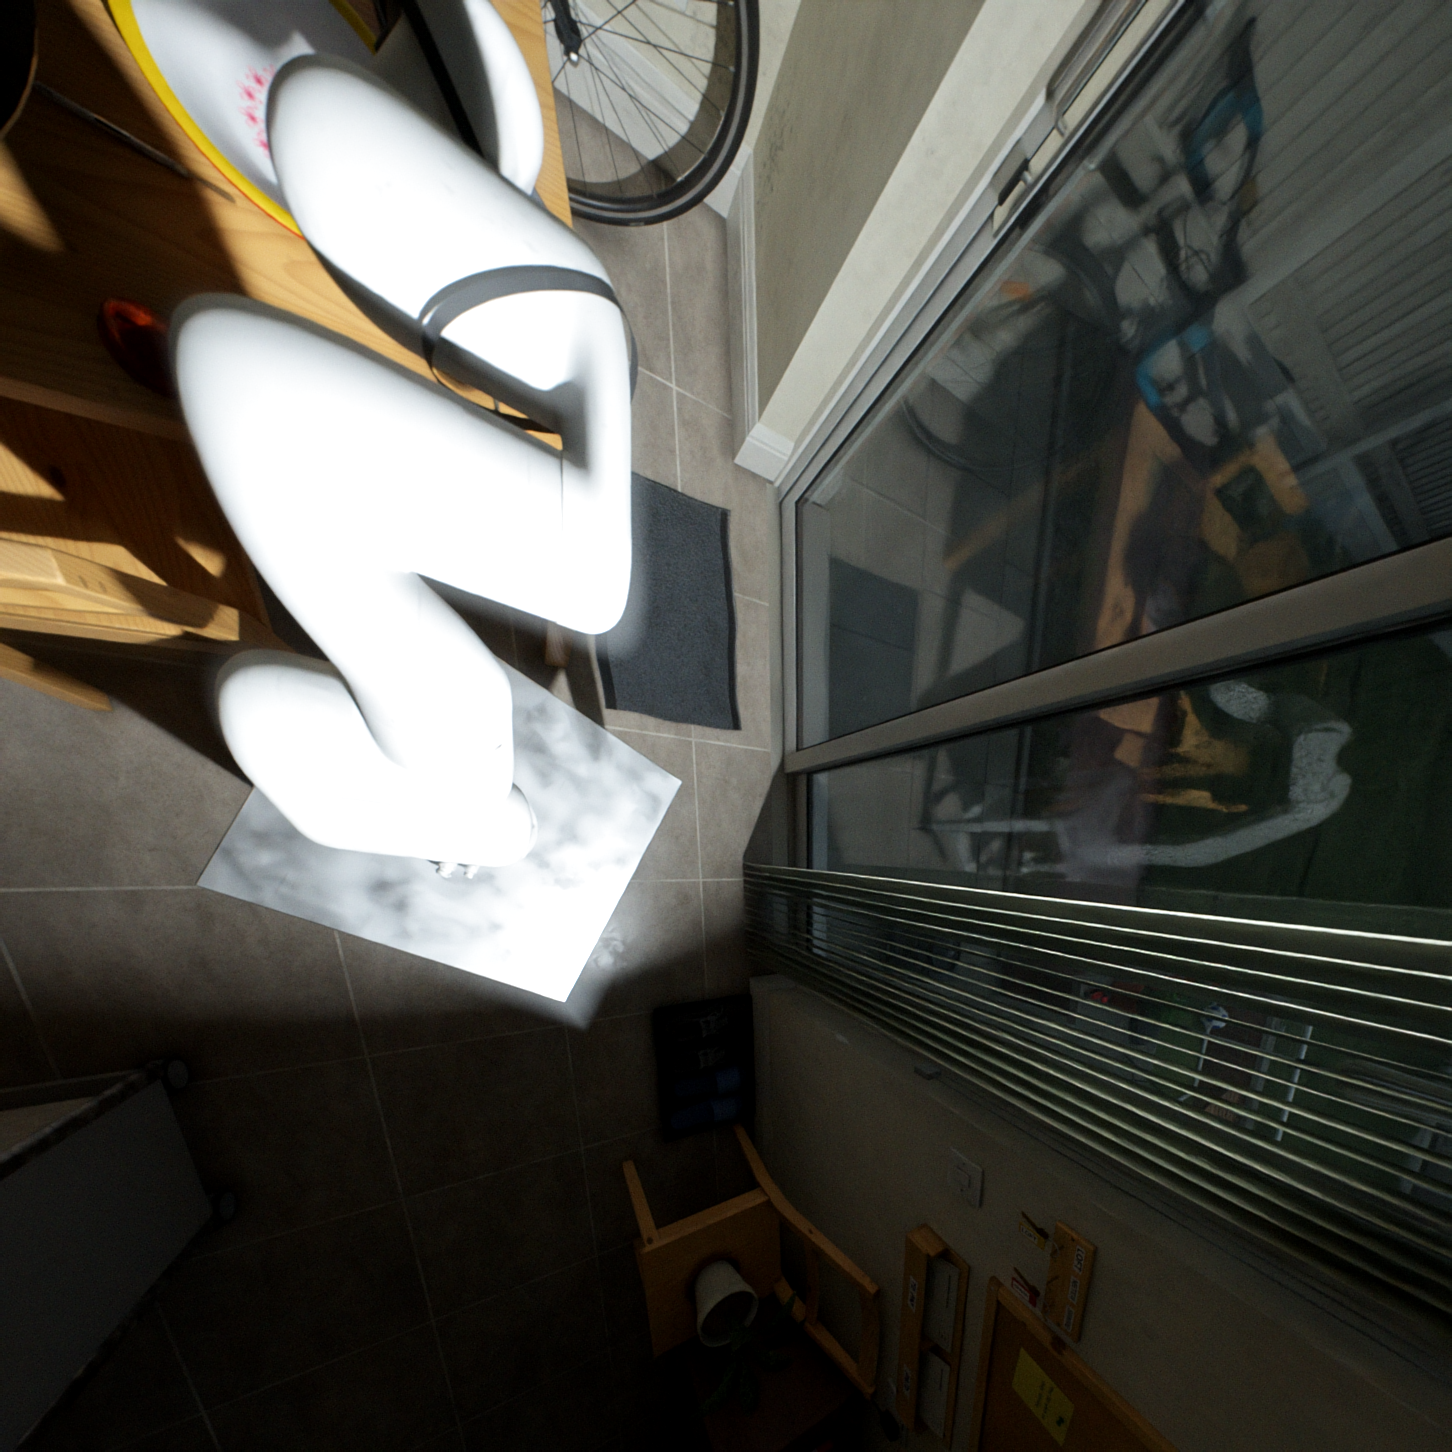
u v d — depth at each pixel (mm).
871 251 897
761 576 1486
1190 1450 624
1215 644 606
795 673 1514
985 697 910
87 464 604
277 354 195
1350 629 516
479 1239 1449
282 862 587
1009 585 2048
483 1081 1365
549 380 266
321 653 1027
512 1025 1375
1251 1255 612
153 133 439
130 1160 882
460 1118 1354
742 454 1350
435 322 235
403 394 217
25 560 372
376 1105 1244
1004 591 2040
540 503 250
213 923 1025
